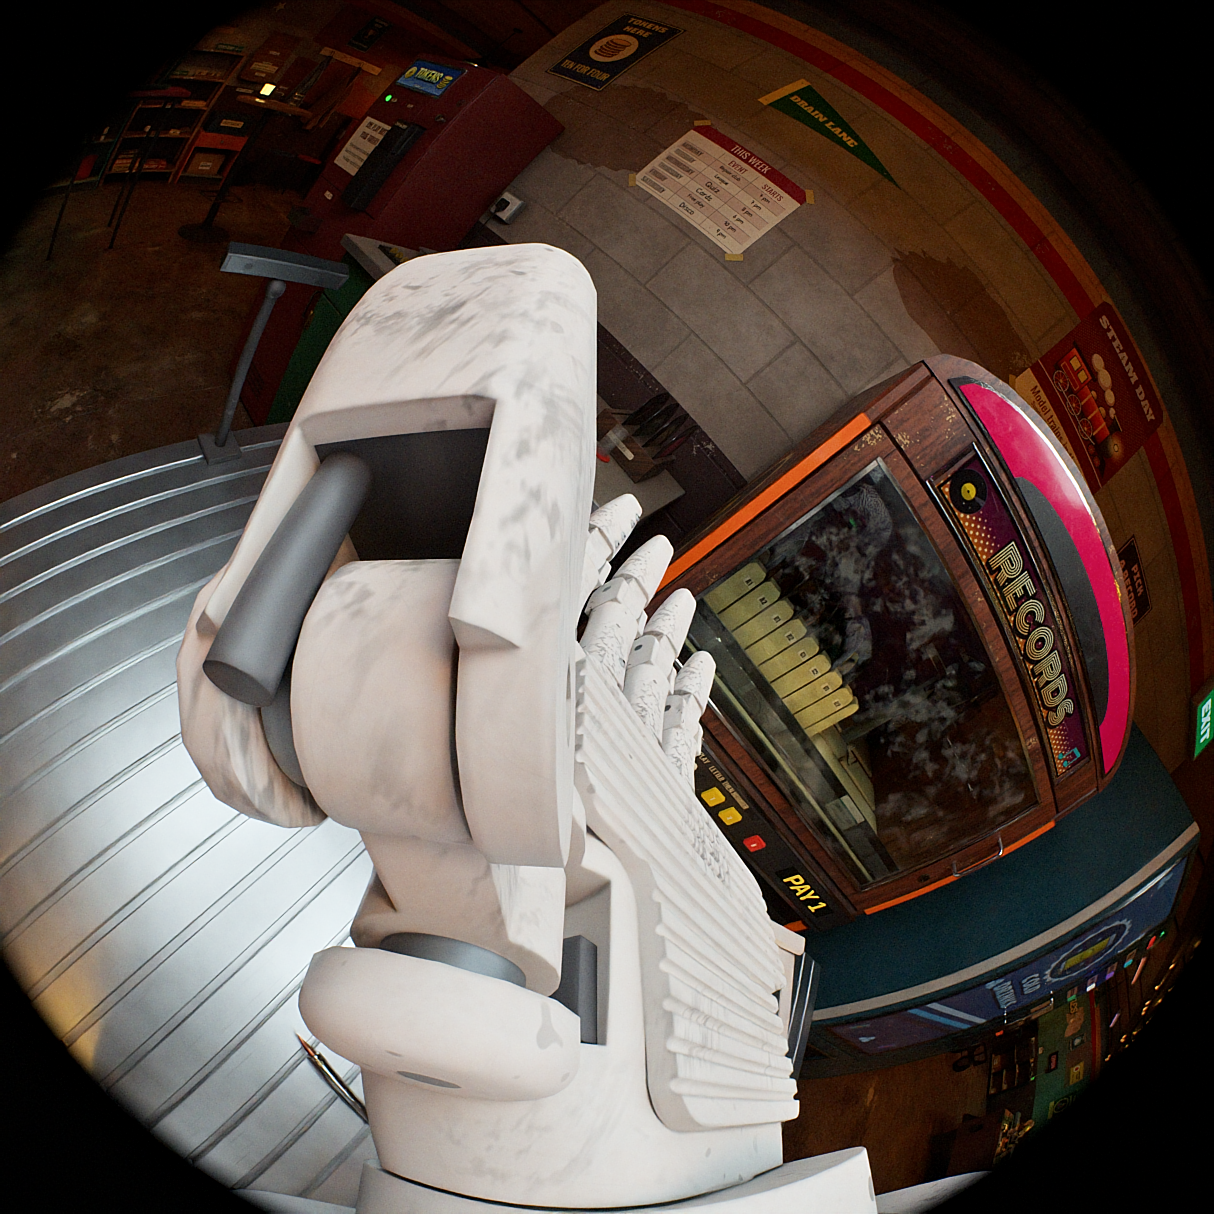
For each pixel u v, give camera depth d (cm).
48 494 26.2
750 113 75.6
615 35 70.1
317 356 100.3
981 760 83.0
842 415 70.4
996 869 85.9
